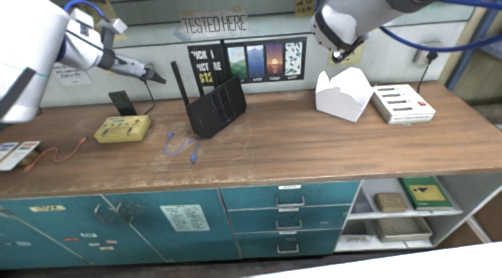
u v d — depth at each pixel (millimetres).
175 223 919
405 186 1053
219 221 915
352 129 876
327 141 836
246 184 741
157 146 882
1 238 988
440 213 976
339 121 917
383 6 317
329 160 768
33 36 348
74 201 797
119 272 1277
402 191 1065
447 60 1044
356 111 863
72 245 1050
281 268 1234
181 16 882
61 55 452
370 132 856
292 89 1119
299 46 972
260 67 1034
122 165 819
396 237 1162
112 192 760
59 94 1117
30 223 901
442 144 785
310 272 556
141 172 787
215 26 909
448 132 827
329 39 444
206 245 1074
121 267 1297
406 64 1039
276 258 1274
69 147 915
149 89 1107
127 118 960
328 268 560
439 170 708
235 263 1270
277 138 868
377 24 369
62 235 978
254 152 821
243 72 1050
